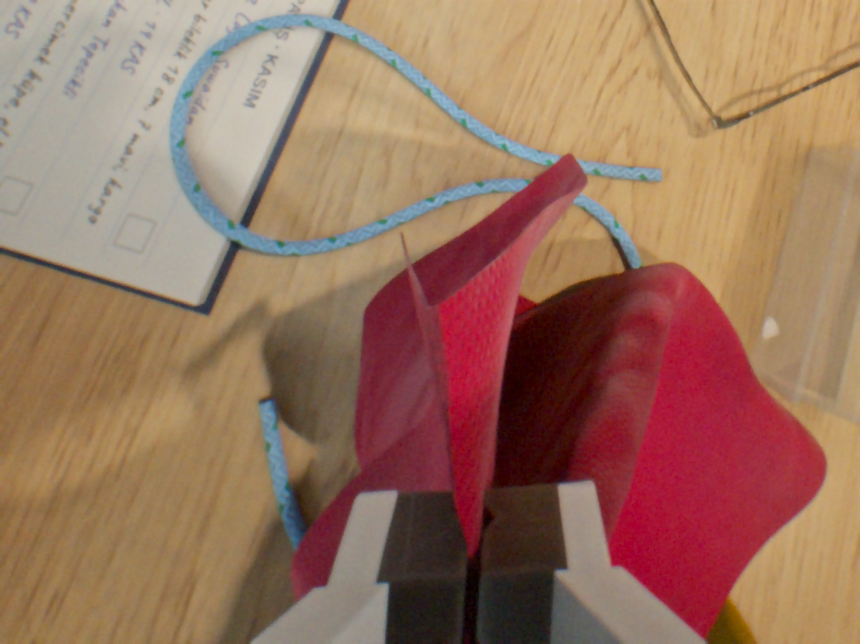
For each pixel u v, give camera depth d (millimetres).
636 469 246
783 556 251
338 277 263
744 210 288
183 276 250
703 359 253
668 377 254
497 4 304
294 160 274
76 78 267
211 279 254
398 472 132
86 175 257
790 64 311
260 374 250
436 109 287
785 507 245
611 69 300
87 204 254
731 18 314
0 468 233
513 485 159
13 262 252
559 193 259
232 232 252
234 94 272
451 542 76
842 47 316
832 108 306
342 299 261
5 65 266
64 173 256
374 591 68
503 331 92
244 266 260
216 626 226
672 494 245
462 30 298
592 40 303
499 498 84
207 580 230
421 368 210
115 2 278
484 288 88
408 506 81
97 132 262
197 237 255
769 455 243
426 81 284
